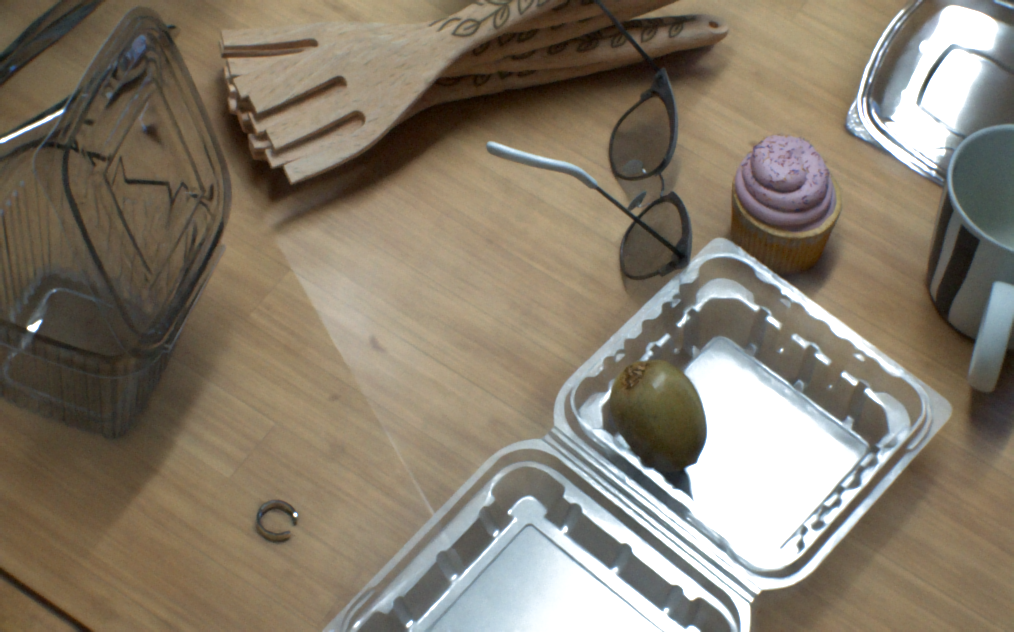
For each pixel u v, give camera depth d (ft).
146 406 4.693
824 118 5.294
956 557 4.672
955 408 4.877
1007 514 4.741
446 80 5.206
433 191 5.070
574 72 5.263
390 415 4.735
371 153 5.114
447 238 5.002
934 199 5.190
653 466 4.655
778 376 4.878
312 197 5.030
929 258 5.008
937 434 4.835
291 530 4.564
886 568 4.642
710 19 5.291
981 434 4.846
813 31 5.442
